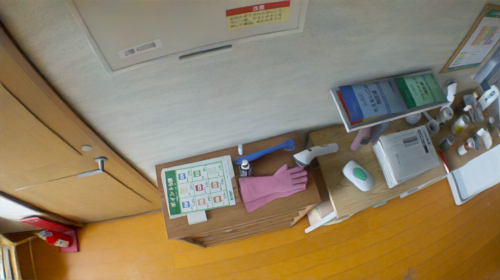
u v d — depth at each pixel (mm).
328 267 1757
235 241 1846
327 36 713
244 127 1076
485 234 1743
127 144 955
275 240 1845
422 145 1150
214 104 881
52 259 1727
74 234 1804
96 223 1874
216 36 493
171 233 1057
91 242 1812
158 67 661
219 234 1438
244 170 1093
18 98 574
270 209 1096
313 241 1835
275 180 1128
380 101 916
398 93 939
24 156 816
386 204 1920
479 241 1726
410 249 1769
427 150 1140
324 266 1761
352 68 885
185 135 1012
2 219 1363
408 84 967
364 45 782
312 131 1287
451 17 711
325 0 590
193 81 751
